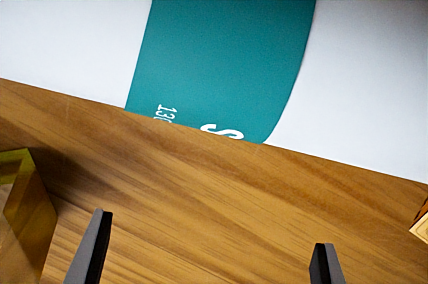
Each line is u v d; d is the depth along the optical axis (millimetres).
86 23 234
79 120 342
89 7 233
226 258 389
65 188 365
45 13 232
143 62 239
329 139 257
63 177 361
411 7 249
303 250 384
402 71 245
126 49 238
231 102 248
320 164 352
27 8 232
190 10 235
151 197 367
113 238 383
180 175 359
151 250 387
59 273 398
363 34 242
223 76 242
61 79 250
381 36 243
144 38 236
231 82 243
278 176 357
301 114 250
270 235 379
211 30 236
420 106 248
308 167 354
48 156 355
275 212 370
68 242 386
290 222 373
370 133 254
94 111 339
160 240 383
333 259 156
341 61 242
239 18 237
